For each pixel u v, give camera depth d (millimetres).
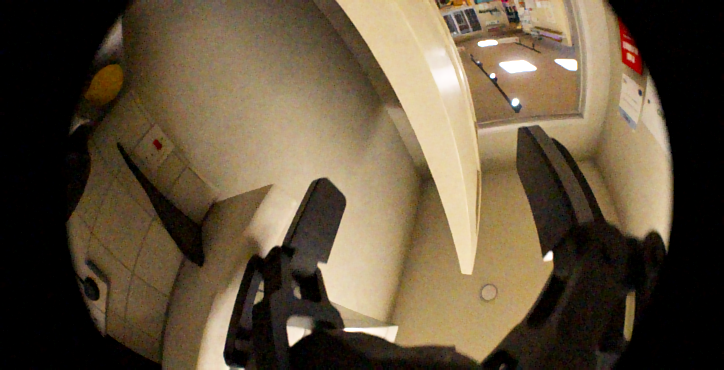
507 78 1871
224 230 102
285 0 432
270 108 461
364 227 814
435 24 297
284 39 475
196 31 186
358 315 245
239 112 375
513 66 1935
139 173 125
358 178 811
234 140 369
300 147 558
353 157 794
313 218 72
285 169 506
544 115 701
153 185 178
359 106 870
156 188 185
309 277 65
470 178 274
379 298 863
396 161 1174
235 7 260
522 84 1597
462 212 250
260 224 82
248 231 76
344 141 750
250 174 409
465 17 4051
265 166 449
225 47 293
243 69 365
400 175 1205
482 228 1015
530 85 1491
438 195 1395
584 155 631
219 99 318
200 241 148
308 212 70
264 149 448
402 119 1170
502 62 2285
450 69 312
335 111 714
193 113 261
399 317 928
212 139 315
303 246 65
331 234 80
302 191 554
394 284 1016
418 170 1539
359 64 911
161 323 108
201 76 256
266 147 453
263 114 441
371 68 918
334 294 609
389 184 1057
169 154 214
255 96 413
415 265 1125
